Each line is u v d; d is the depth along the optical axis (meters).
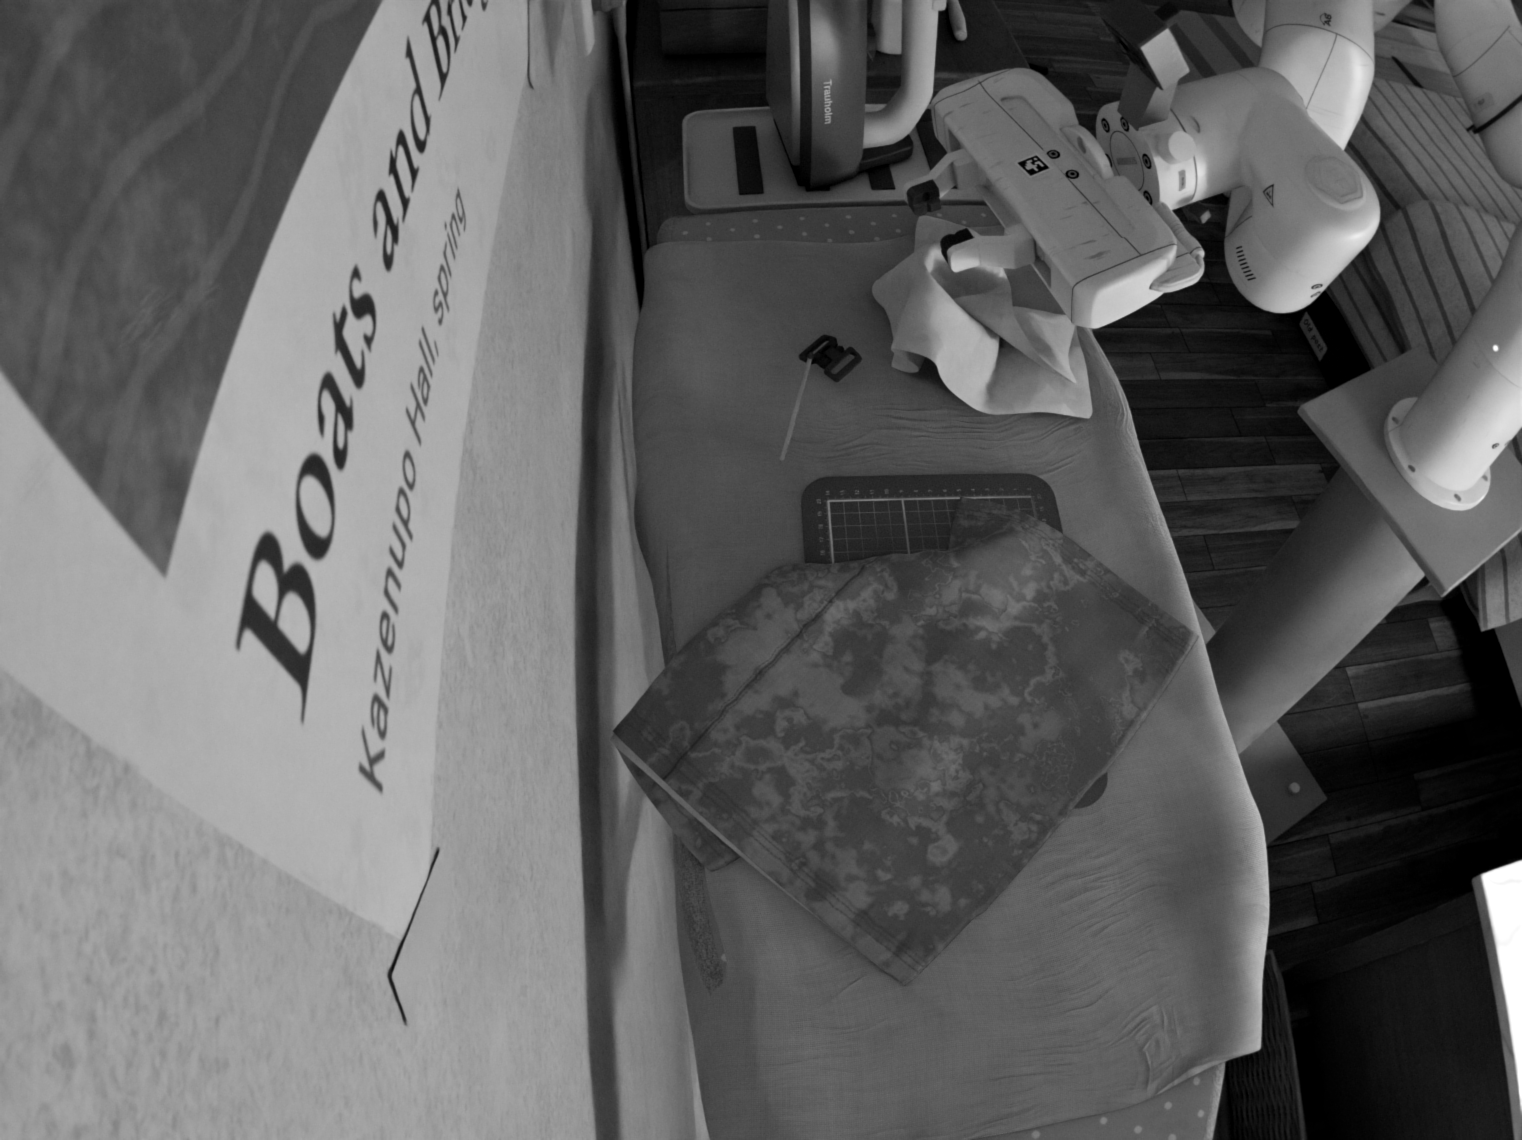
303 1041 0.177
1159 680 0.611
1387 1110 0.931
